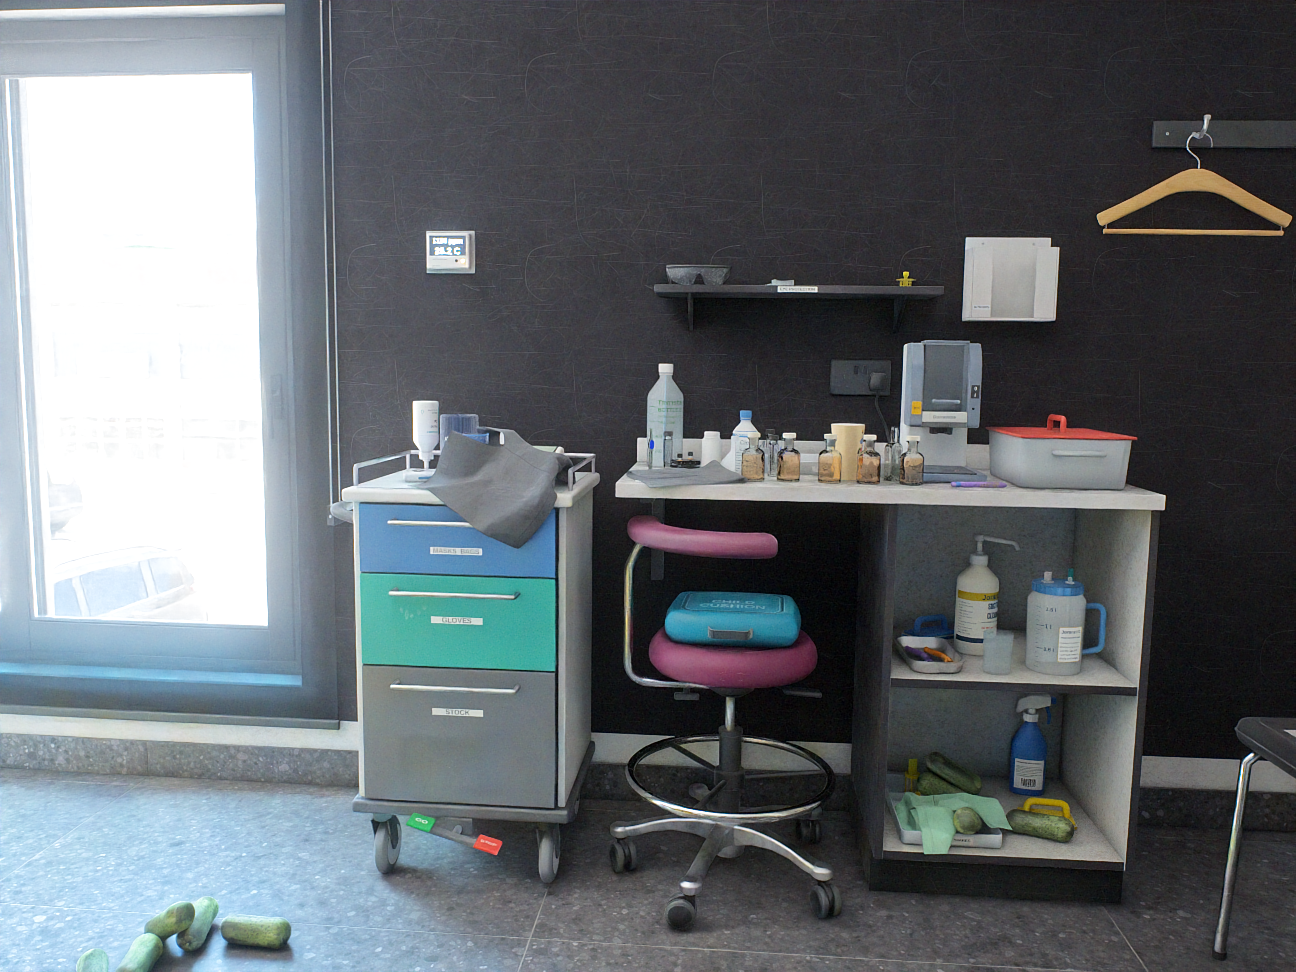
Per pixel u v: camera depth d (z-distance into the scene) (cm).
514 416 257.4
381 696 215.1
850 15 239.5
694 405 253.2
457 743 214.8
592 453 256.8
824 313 247.9
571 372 254.9
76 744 277.2
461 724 214.3
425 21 248.2
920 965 193.5
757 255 247.7
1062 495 201.1
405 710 215.0
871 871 220.6
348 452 262.2
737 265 248.4
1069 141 238.5
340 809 258.0
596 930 204.3
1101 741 225.7
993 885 218.6
